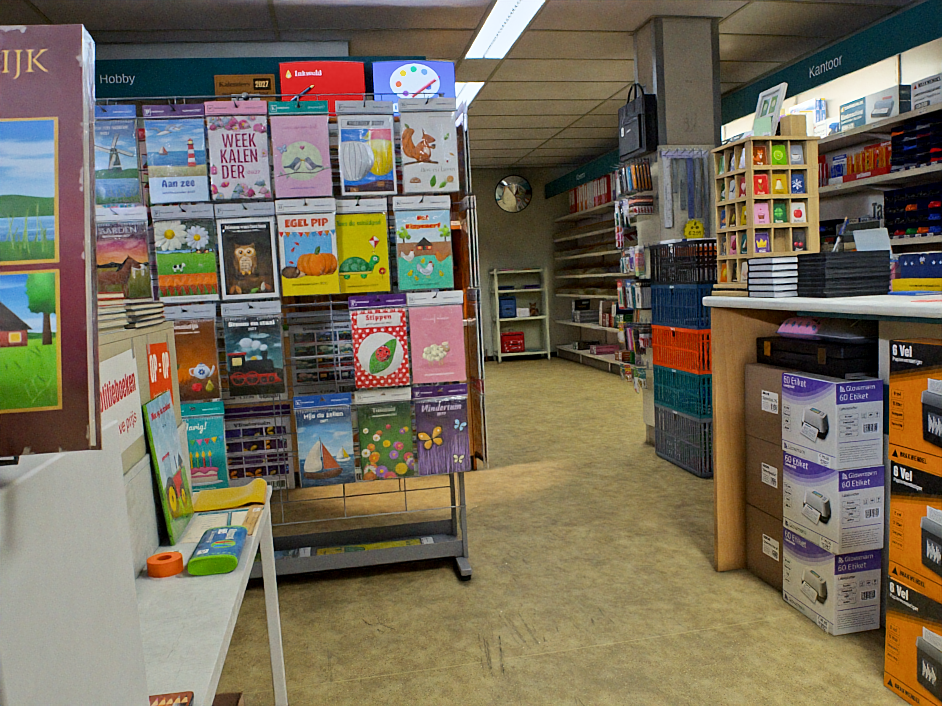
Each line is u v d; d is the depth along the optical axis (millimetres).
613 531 3323
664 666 2150
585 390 7447
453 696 2053
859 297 2079
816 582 2333
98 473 613
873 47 4032
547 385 7926
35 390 446
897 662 1915
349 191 2699
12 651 431
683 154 4488
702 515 3470
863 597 2264
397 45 4798
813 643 2225
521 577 2863
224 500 1802
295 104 2639
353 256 2738
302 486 2738
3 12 3801
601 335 9899
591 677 2114
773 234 2512
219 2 3896
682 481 4052
